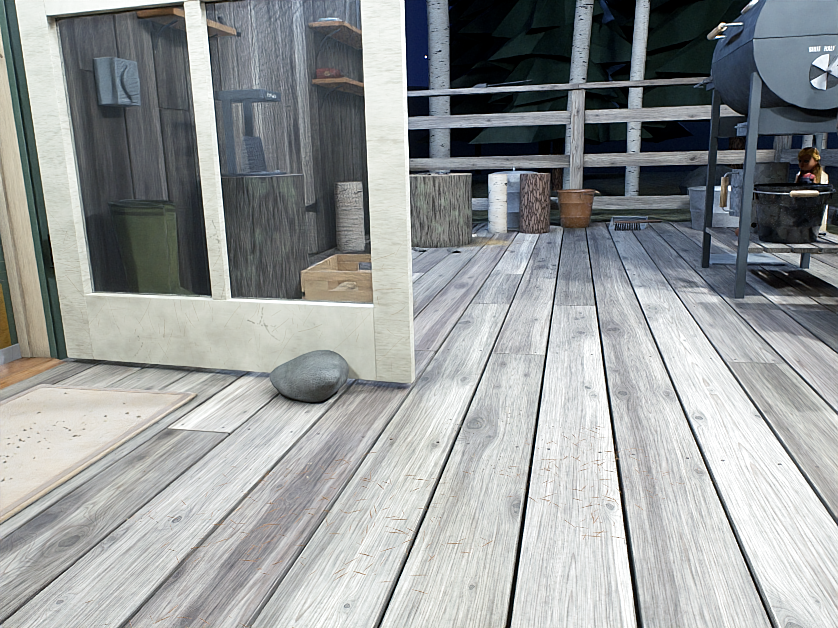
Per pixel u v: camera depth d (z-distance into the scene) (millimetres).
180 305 1684
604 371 1691
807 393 1462
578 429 1307
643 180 11601
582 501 1039
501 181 4416
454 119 4996
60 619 801
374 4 1382
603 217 5489
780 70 2197
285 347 1623
